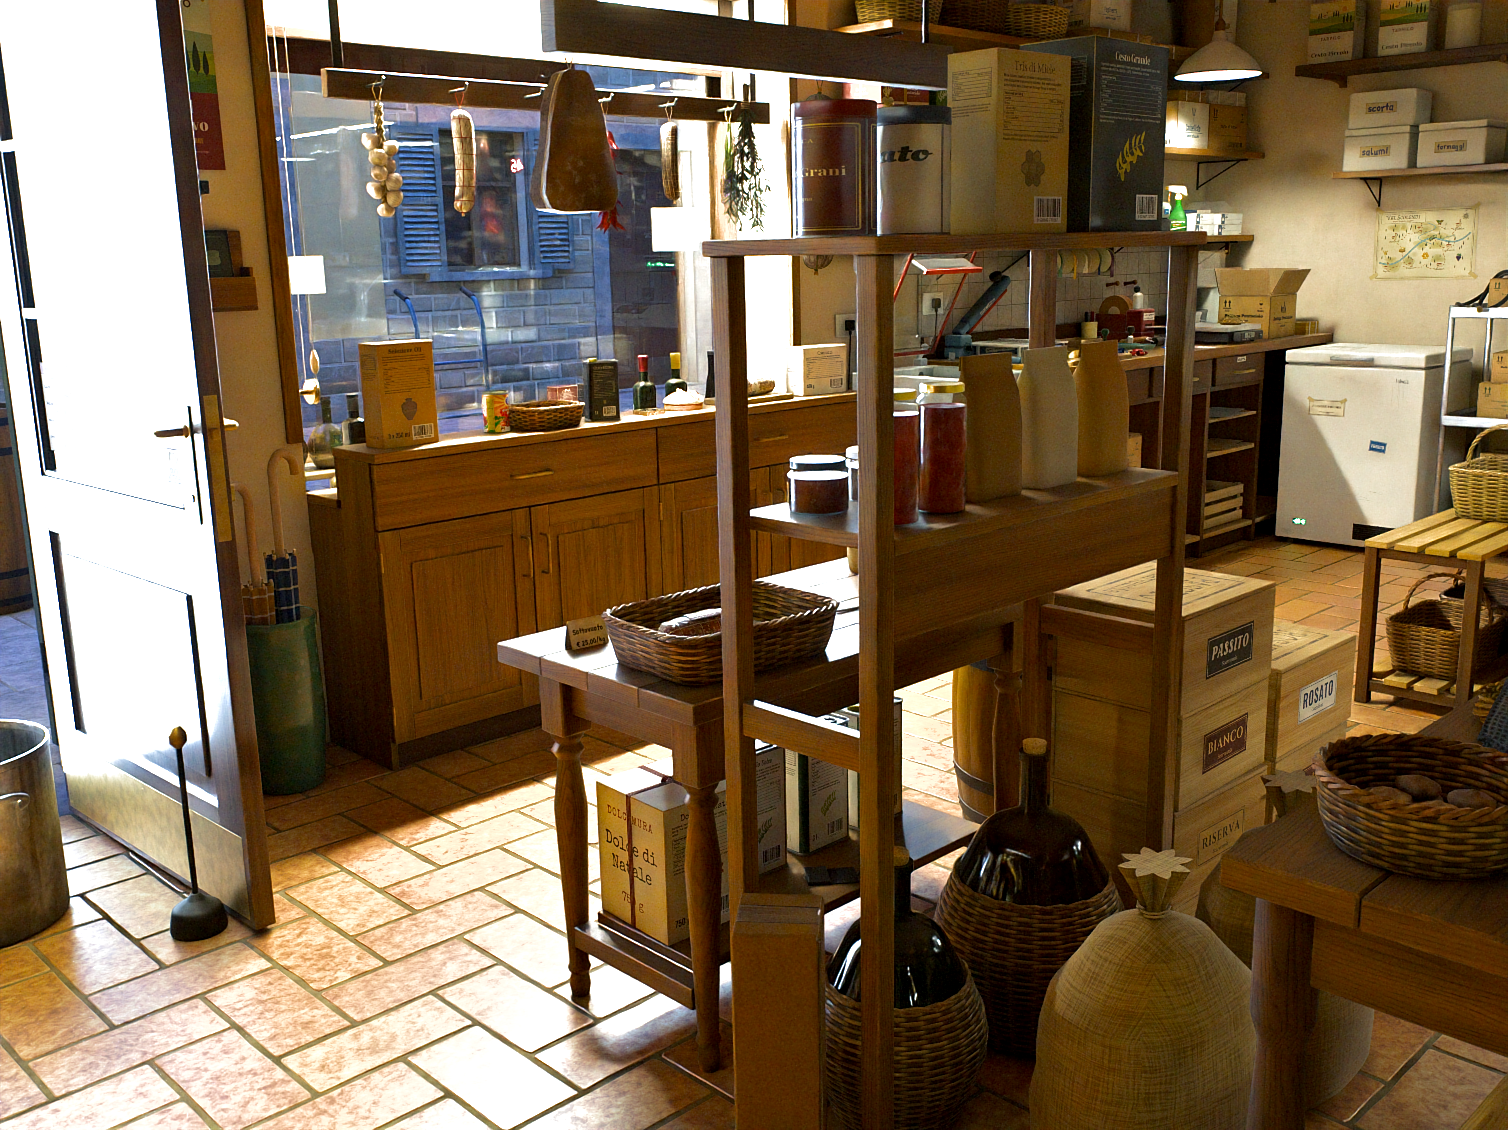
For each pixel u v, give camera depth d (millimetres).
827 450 4771
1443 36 6083
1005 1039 2374
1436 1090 2277
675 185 4546
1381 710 4097
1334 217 6542
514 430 3991
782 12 4853
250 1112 2287
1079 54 2067
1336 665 2875
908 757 3804
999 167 1974
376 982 2687
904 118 1887
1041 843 2335
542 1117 2256
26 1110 2310
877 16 4899
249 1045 2481
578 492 4058
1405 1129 2180
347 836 3367
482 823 3426
